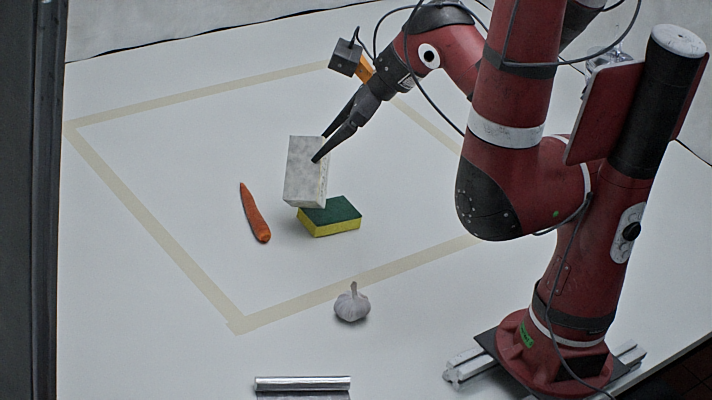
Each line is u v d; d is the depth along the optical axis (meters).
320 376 1.708
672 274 2.145
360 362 1.782
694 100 2.518
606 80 1.437
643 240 2.218
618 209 1.579
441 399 1.751
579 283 1.662
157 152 2.126
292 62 2.502
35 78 0.707
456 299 1.954
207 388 1.671
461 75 1.734
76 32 2.290
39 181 0.756
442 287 1.972
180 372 1.686
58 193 0.775
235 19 2.578
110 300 1.779
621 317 2.005
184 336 1.749
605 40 2.674
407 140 2.334
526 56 1.391
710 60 2.448
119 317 1.752
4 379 0.924
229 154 2.167
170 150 2.140
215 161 2.139
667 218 2.303
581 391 1.743
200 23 2.511
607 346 1.749
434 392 1.760
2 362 0.913
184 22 2.472
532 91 1.420
